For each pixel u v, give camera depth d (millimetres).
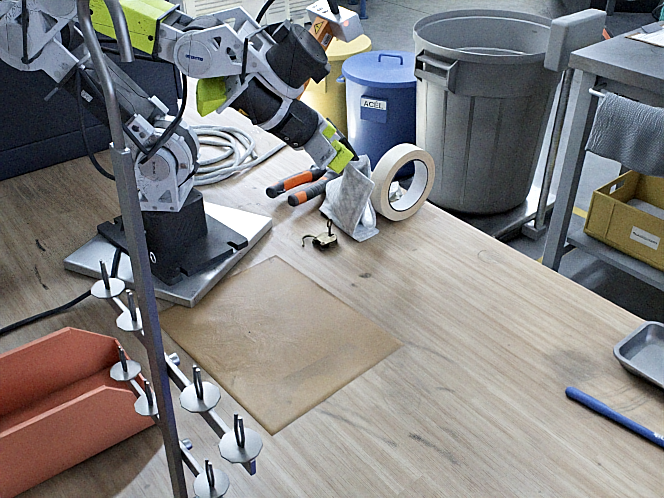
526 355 717
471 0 5475
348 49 2945
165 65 1143
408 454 610
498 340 737
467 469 596
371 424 639
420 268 851
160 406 419
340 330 752
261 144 1159
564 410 653
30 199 1003
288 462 603
